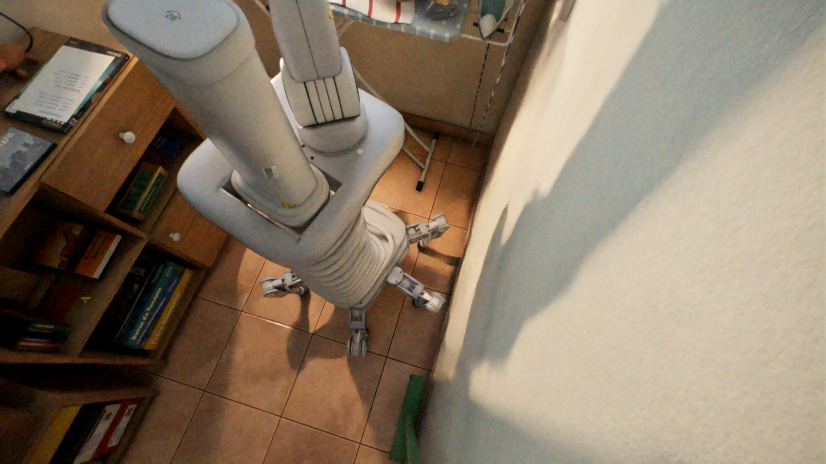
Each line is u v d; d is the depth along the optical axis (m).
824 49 0.126
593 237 0.273
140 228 1.145
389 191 1.703
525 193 0.584
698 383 0.139
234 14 0.350
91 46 0.920
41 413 0.937
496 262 0.672
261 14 1.474
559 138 0.465
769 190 0.132
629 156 0.252
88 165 0.880
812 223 0.113
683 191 0.181
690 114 0.194
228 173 0.671
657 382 0.161
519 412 0.325
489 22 0.893
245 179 0.600
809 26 0.135
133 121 0.964
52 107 0.849
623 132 0.274
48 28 1.003
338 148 0.672
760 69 0.153
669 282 0.172
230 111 0.395
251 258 1.567
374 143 0.705
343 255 0.813
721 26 0.189
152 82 0.986
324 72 0.551
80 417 1.106
